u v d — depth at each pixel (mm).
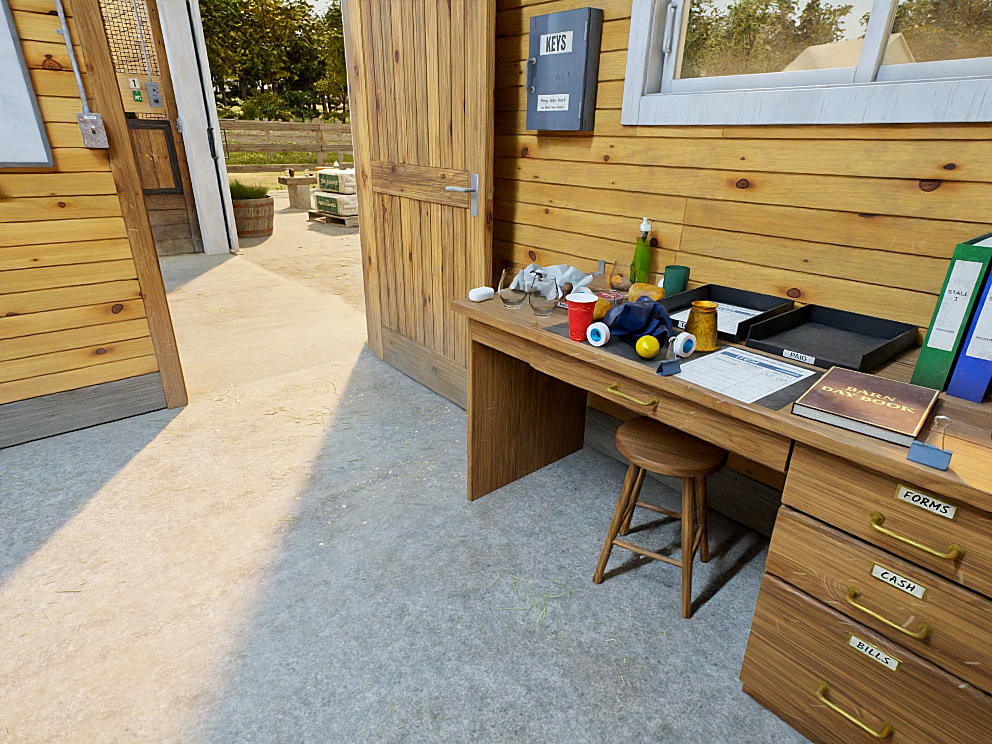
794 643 1224
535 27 2059
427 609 1636
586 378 1488
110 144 2311
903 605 1043
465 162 2340
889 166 1447
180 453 2392
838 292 1598
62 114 2210
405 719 1337
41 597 1673
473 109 2214
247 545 1876
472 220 2378
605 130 2033
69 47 2154
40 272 2307
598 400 2368
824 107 1504
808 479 1113
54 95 2181
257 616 1609
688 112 1775
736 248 1780
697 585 1740
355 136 3062
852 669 1144
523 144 2341
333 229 7614
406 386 3038
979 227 1350
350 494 2139
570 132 2149
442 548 1872
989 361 1146
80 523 1975
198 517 2007
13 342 2321
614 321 1574
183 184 5819
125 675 1441
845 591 1114
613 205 2083
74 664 1471
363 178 3013
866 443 1016
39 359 2390
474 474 2068
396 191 2789
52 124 2200
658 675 1454
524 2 2170
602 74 1990
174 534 1924
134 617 1606
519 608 1643
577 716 1350
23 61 2091
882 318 1509
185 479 2219
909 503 992
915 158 1406
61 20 2122
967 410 1144
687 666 1480
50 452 2391
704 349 1423
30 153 2176
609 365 1380
